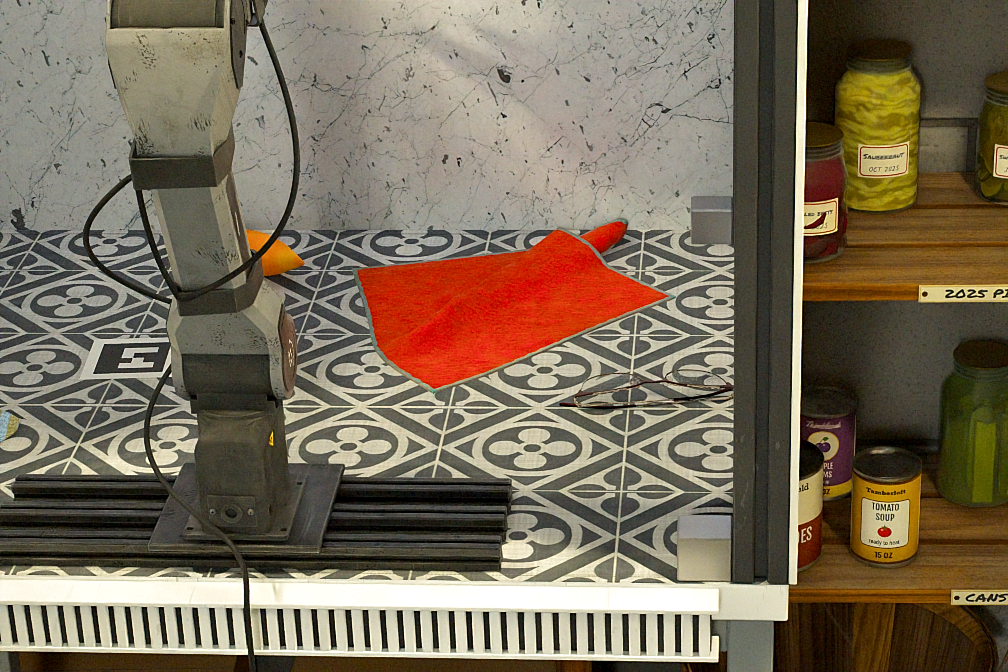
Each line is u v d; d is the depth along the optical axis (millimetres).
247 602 1694
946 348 2806
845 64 2664
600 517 1815
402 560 1752
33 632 1756
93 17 2273
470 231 2330
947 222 2566
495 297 2166
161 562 1769
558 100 2268
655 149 2281
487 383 2029
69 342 2134
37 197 2359
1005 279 2426
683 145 2277
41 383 2061
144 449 1943
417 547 1745
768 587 1719
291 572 1759
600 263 2238
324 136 2305
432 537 1757
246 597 1694
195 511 1737
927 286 2423
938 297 2427
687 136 2273
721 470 1875
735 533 1702
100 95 2306
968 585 2580
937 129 2693
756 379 1658
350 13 2249
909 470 2593
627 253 2268
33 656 2910
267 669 3063
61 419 1997
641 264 2243
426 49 2258
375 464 1905
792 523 1695
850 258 2488
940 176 2685
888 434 2860
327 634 1733
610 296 2175
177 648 1750
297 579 1752
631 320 2132
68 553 1776
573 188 2306
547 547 1778
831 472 2742
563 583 1733
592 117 2273
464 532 1787
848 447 2739
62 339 2140
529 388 2017
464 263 2255
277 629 1736
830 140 2439
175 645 1749
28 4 2272
